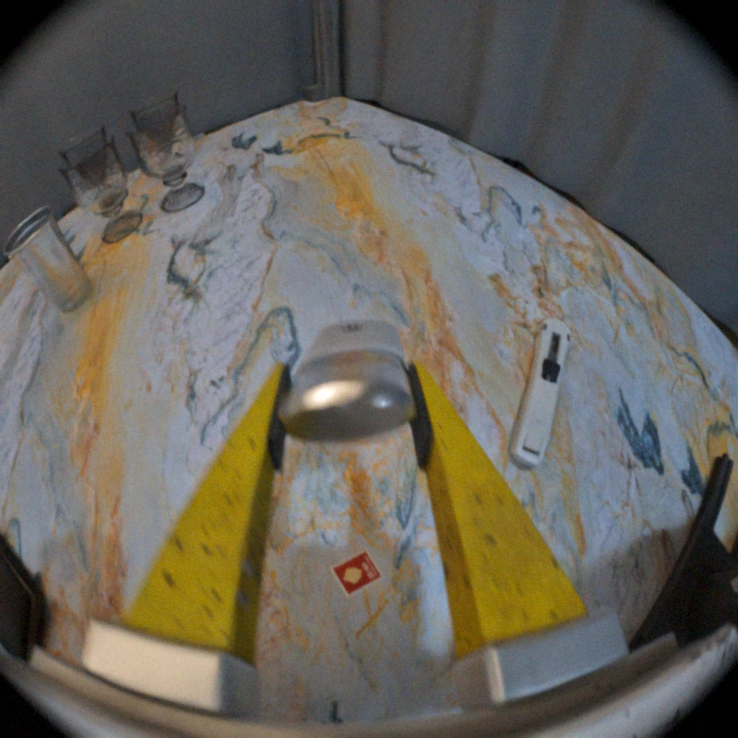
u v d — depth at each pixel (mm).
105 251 405
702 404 291
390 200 439
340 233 403
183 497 251
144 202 462
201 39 422
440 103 557
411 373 108
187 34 397
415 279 366
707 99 193
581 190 459
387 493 258
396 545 238
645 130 294
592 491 253
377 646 199
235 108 594
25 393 290
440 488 79
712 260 314
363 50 561
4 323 345
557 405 294
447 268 375
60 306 331
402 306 347
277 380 102
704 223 302
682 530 224
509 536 61
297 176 473
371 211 426
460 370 311
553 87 371
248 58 517
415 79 535
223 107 576
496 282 367
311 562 231
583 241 417
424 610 213
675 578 183
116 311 347
